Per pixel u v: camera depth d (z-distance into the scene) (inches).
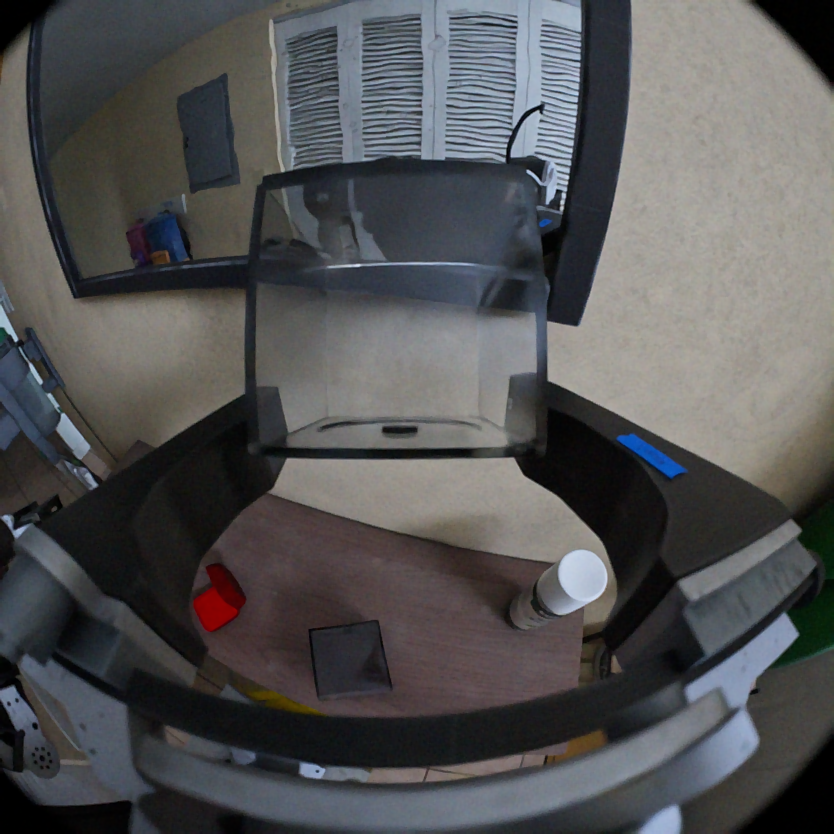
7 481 47.60
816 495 6.74
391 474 13.72
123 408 19.30
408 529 17.20
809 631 3.90
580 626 12.98
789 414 5.72
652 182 4.23
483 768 23.34
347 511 17.76
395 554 16.60
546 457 3.30
